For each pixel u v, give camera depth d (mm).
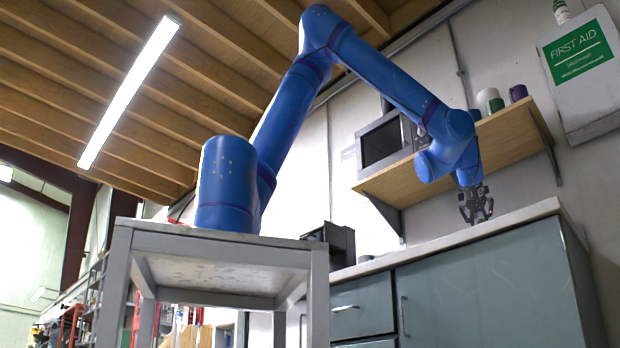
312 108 2979
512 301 995
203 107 3235
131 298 5090
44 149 3774
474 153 1255
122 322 621
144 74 2693
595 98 1341
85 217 12775
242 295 1086
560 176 1494
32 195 14298
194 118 3580
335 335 1445
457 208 1858
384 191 1922
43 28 2339
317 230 2026
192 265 853
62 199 14885
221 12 2553
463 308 1100
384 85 1177
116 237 650
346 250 2058
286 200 2950
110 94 3028
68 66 2800
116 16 2369
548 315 910
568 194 1460
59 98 3051
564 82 1456
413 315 1223
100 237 11401
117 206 8063
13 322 12653
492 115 1417
